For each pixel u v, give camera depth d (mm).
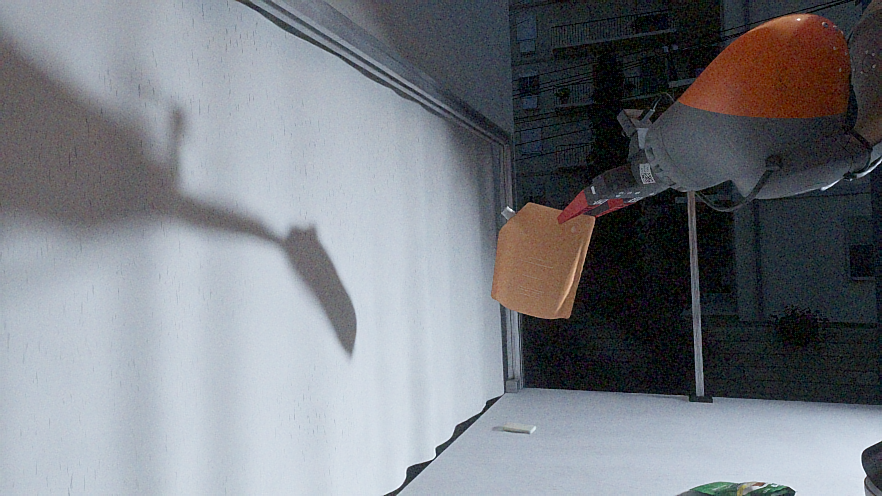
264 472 731
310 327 839
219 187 689
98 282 537
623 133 727
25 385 465
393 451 1067
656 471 1101
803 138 510
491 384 1698
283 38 819
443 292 1355
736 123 529
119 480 547
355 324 953
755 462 1125
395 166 1134
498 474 1118
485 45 1901
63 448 497
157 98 594
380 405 1048
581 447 1250
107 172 550
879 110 542
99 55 547
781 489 928
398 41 1279
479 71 1828
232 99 708
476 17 1822
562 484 1058
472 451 1253
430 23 1460
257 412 721
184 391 627
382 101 1101
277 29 805
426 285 1232
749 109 518
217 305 681
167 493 578
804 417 1395
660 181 670
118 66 563
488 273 1714
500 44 2077
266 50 773
